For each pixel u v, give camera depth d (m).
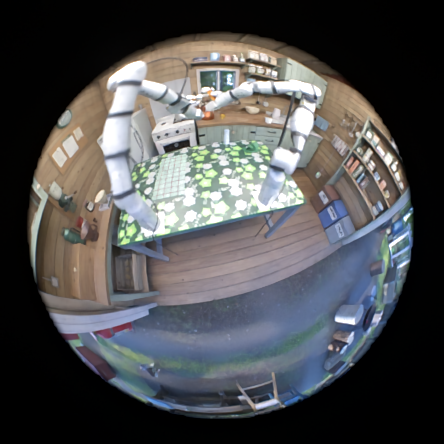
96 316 0.280
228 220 0.636
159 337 0.886
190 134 1.101
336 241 1.174
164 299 1.104
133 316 0.624
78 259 0.343
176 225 0.613
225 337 0.934
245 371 0.671
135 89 0.100
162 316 1.016
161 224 0.606
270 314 1.028
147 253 0.850
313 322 0.893
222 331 0.968
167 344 0.853
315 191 1.715
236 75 0.661
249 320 1.015
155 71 0.359
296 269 1.220
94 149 0.619
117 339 0.723
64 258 0.298
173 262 1.283
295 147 0.346
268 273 1.223
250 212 0.639
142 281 0.972
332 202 1.163
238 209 0.647
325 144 1.132
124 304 0.858
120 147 0.203
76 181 0.464
